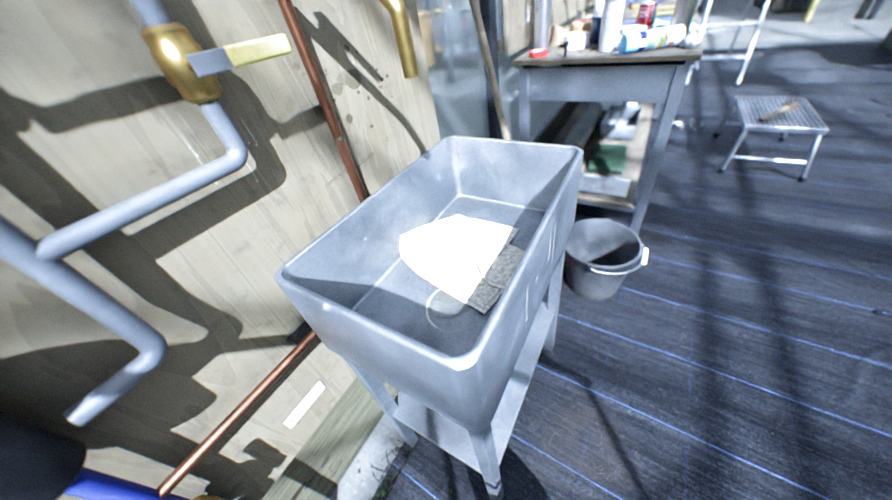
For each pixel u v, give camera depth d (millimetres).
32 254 287
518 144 730
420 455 954
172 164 400
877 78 2684
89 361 373
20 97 293
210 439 478
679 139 2304
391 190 662
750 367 1024
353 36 590
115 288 379
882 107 2271
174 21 372
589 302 1303
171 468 479
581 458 895
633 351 1117
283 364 564
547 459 904
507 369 462
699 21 5721
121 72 344
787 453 844
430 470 921
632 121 2092
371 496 892
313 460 807
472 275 660
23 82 292
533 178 767
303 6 498
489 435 523
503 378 451
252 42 374
